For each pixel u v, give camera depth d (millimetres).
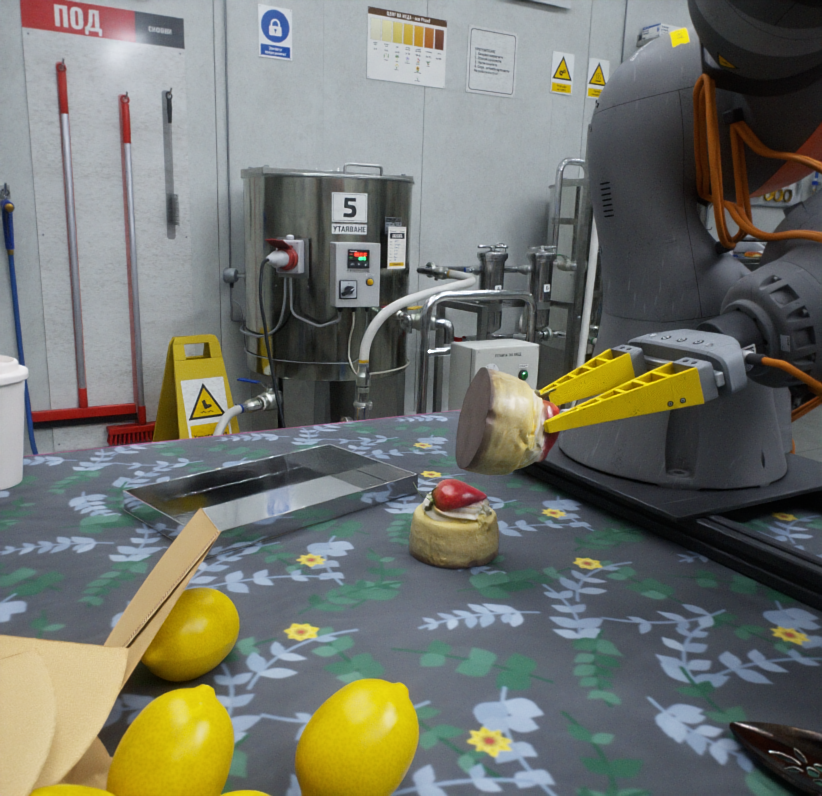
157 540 695
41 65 2801
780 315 593
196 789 347
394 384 3083
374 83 3475
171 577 486
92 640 529
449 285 2670
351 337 2869
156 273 3160
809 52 579
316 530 727
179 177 3126
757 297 609
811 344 594
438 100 3657
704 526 690
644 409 562
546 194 4099
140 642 440
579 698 480
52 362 3031
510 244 4048
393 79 3514
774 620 583
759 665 522
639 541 724
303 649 526
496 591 617
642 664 519
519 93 3879
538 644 540
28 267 2925
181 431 2858
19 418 811
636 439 781
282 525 710
